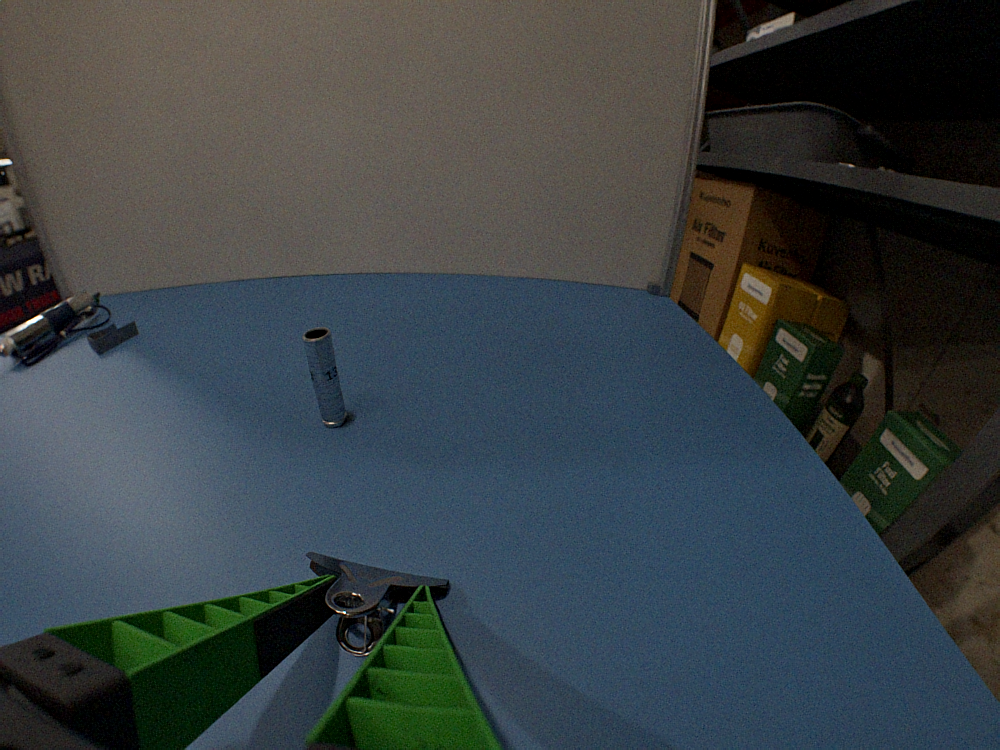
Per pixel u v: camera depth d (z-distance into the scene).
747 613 0.141
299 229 0.504
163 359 0.305
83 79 0.265
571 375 0.333
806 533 0.181
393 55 0.362
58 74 0.244
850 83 0.362
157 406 0.239
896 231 0.430
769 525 0.190
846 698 0.088
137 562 0.125
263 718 0.087
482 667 0.126
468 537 0.186
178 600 0.118
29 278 0.648
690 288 0.813
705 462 0.243
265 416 0.250
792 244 0.595
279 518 0.177
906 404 0.439
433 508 0.201
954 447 0.230
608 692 0.115
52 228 0.397
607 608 0.152
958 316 0.324
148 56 0.280
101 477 0.162
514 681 0.121
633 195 0.496
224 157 0.413
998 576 0.218
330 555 0.165
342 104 0.398
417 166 0.466
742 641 0.128
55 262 0.434
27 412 0.192
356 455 0.229
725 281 0.669
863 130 0.307
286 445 0.228
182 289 0.513
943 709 0.067
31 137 0.285
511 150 0.459
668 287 0.564
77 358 0.289
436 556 0.174
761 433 0.275
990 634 0.203
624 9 0.322
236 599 0.087
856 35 0.240
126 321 0.392
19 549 0.098
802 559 0.164
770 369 0.549
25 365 0.254
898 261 0.440
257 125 0.394
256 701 0.092
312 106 0.393
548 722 0.105
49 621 0.079
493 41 0.359
